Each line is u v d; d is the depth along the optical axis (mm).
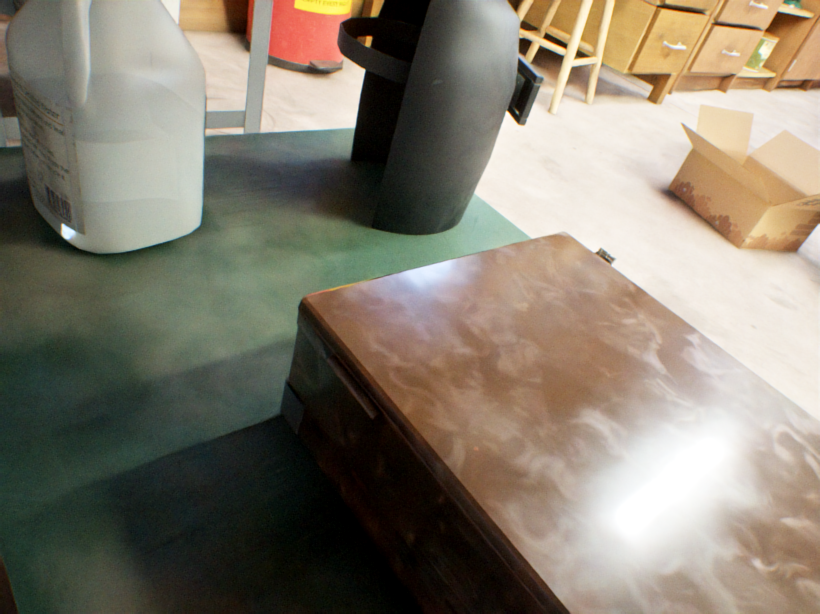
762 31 2873
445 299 467
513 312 477
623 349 477
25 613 350
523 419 387
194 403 495
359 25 756
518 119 763
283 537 427
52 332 514
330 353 409
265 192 779
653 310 537
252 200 756
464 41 642
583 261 573
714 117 1690
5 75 1254
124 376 498
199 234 674
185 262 630
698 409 443
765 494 392
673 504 365
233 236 687
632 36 2115
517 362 430
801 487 406
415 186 735
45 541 383
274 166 839
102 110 510
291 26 1630
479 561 337
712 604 317
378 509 414
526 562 308
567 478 359
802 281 1502
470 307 467
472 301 474
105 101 506
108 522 403
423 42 635
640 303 540
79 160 534
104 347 516
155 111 542
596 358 459
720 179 1601
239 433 484
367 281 459
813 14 3159
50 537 386
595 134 1984
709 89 3039
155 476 437
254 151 857
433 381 393
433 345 421
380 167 923
